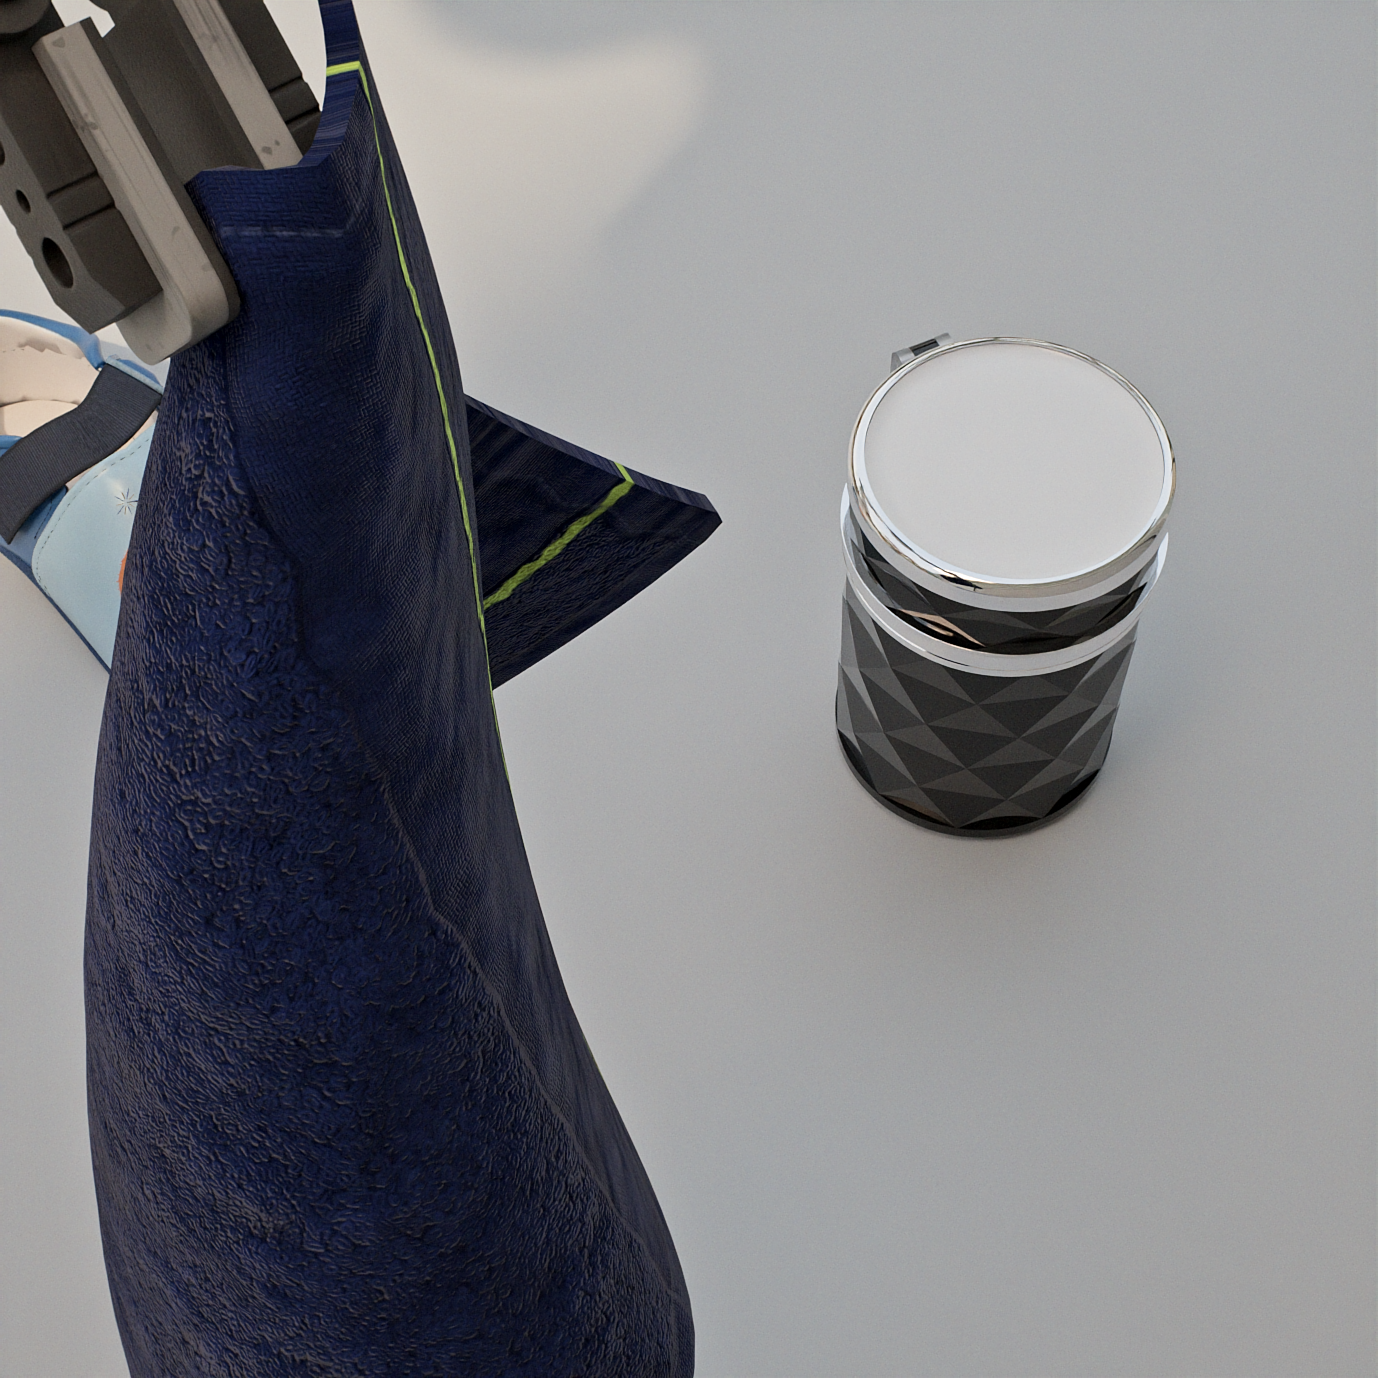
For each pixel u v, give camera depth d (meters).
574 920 0.915
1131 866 0.929
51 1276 0.858
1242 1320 0.861
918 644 0.865
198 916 0.488
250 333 0.434
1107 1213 0.875
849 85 1.074
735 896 0.920
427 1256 0.523
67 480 0.931
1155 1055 0.899
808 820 0.933
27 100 0.424
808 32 1.085
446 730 0.489
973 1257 0.868
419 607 0.473
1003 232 1.044
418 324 0.468
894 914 0.919
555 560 0.600
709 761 0.942
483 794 0.507
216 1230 0.528
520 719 0.948
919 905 0.921
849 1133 0.885
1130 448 0.863
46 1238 0.863
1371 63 1.085
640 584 0.628
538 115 1.064
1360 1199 0.879
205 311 0.427
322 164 0.426
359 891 0.486
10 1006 0.897
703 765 0.942
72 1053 0.891
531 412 1.003
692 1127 0.884
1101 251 1.041
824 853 0.928
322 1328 0.530
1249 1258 0.870
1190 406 1.011
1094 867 0.928
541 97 1.068
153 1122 0.524
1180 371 1.018
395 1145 0.511
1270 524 0.990
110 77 0.425
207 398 0.446
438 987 0.501
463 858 0.499
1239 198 1.054
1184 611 0.973
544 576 0.603
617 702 0.952
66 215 0.424
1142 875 0.927
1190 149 1.064
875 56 1.080
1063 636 0.858
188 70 0.431
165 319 0.432
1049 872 0.927
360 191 0.433
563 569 0.605
